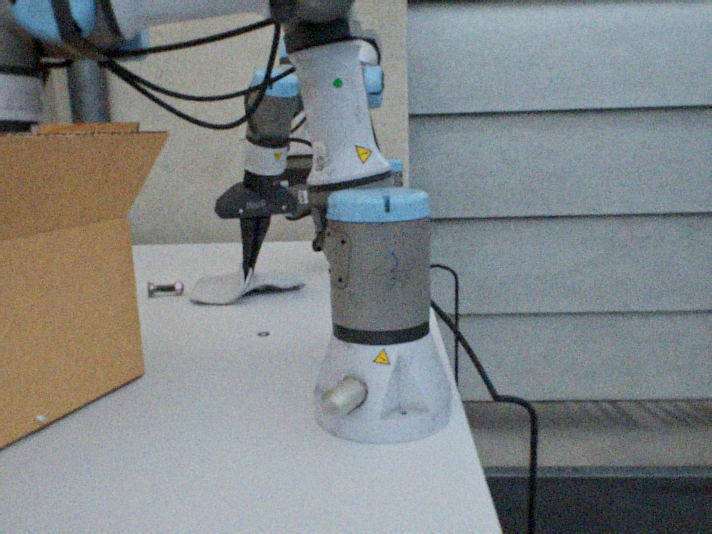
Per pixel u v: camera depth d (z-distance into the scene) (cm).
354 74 64.2
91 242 63.8
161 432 58.7
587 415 219.6
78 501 48.0
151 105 167.1
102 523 45.2
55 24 49.4
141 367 71.5
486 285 221.0
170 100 166.6
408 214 53.8
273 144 91.9
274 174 94.5
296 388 67.8
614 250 216.3
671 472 182.7
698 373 226.1
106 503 47.6
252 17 161.3
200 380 70.8
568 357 227.3
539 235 216.5
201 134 168.0
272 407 63.3
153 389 68.7
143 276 123.7
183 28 162.7
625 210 211.0
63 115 168.8
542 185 210.7
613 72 200.0
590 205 211.2
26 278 57.0
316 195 66.3
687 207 209.8
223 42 162.9
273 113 89.4
